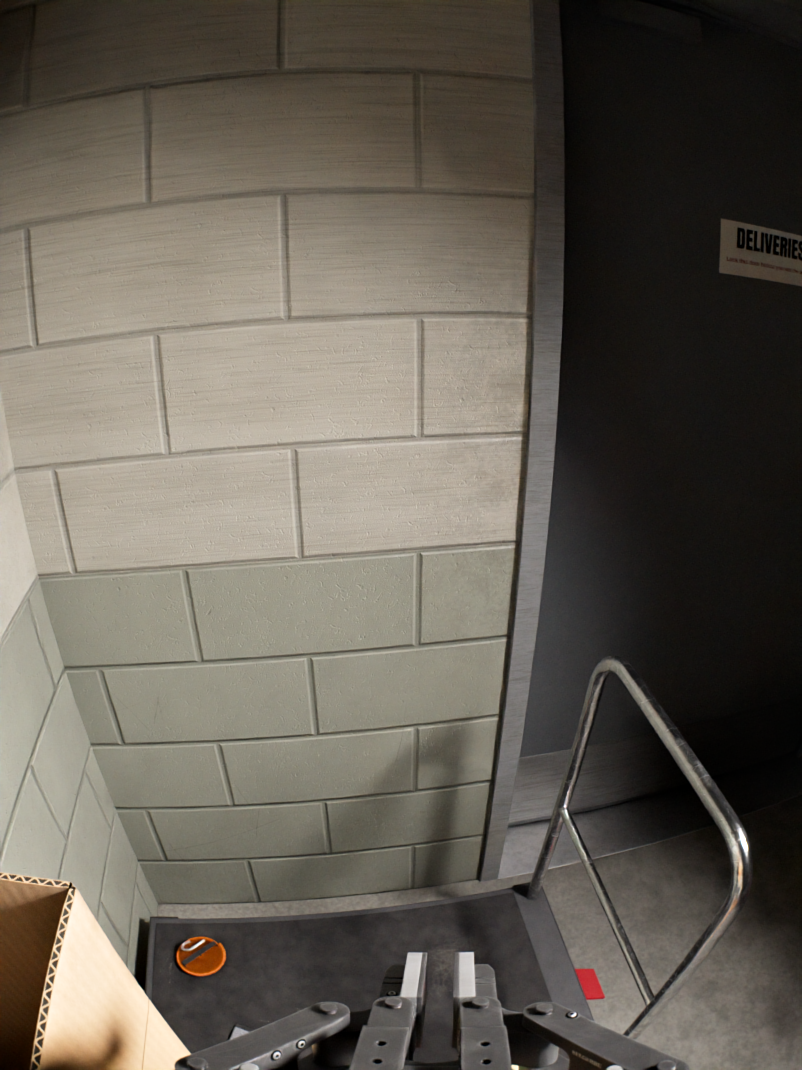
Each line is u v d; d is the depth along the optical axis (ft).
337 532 3.782
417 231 3.148
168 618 3.853
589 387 4.210
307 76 2.717
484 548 3.965
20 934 0.809
